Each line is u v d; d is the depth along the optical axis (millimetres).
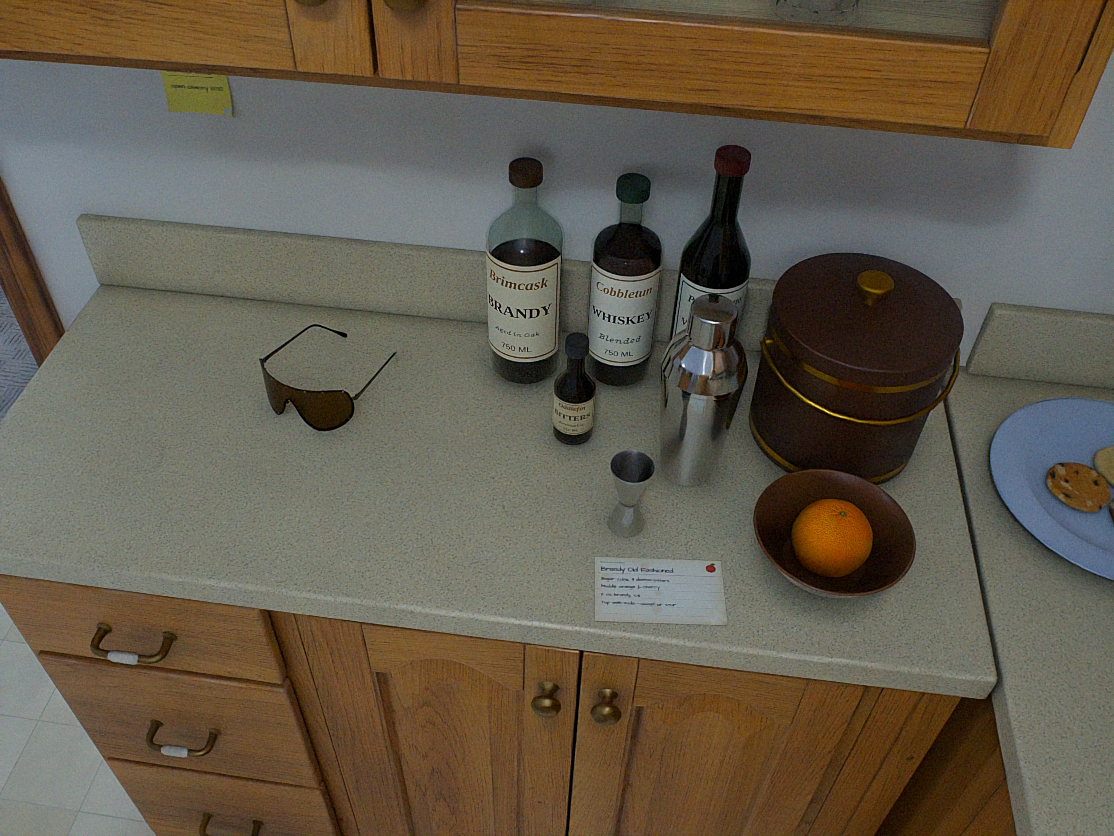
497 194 1140
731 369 954
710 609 965
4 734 1817
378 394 1163
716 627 952
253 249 1218
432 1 656
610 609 962
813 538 944
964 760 1095
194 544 1005
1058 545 1004
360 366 1196
